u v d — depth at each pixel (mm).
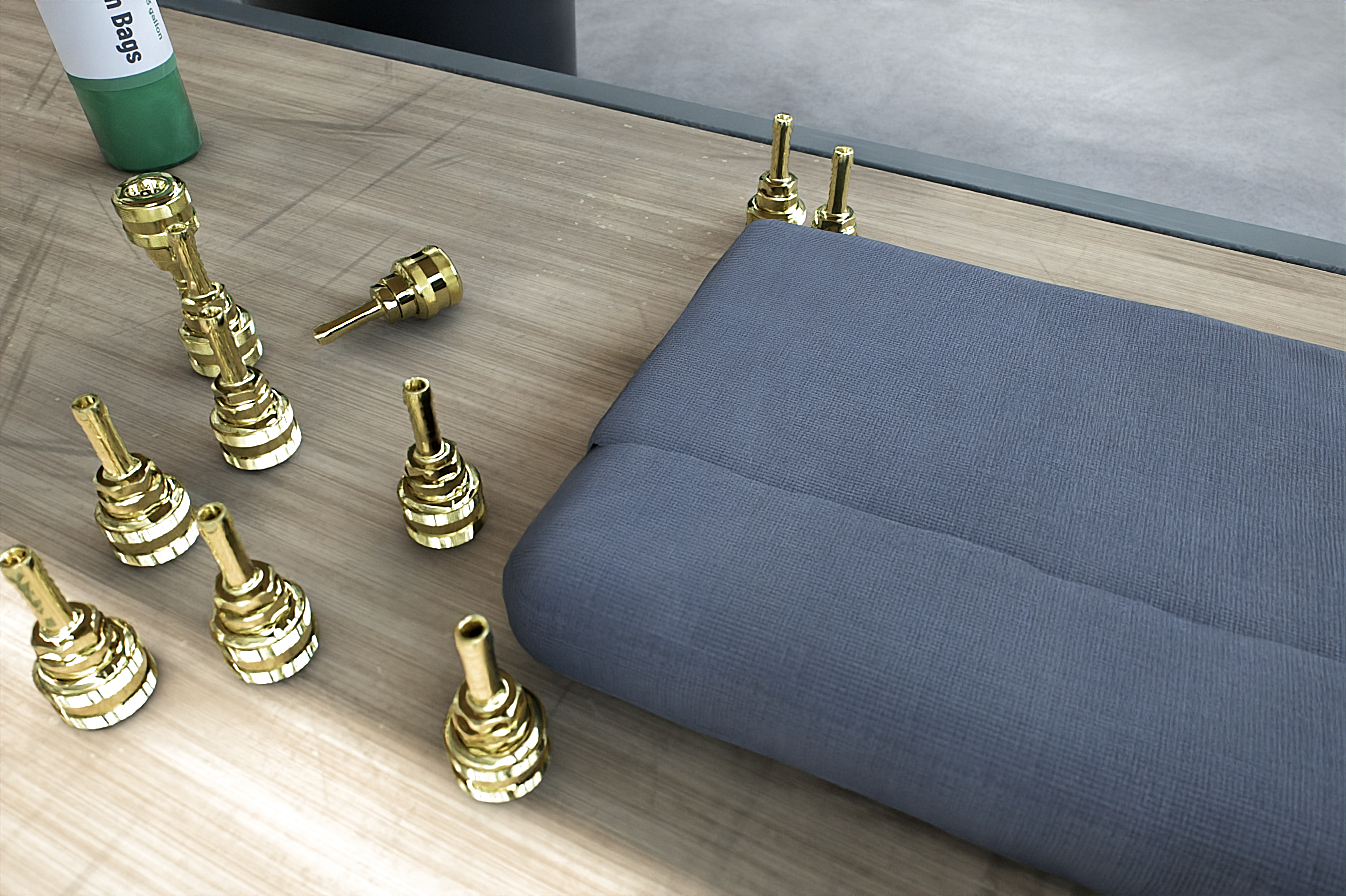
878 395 378
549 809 321
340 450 442
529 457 439
